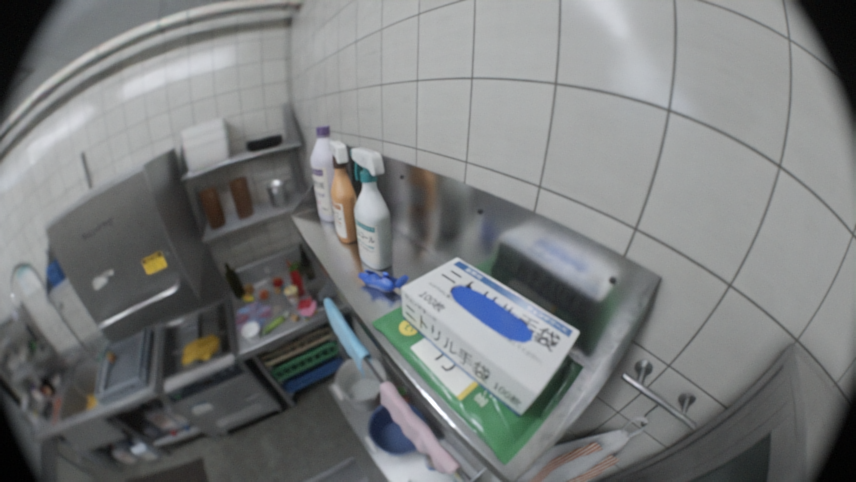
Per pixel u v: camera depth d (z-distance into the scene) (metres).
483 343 0.299
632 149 0.219
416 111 0.489
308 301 1.500
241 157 1.061
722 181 0.139
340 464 1.295
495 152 0.383
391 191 0.678
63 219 0.259
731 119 0.105
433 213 0.566
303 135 1.251
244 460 1.149
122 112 0.558
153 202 0.581
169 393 0.823
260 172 1.356
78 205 0.312
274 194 1.266
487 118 0.368
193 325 1.315
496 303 0.363
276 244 1.645
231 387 1.121
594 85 0.222
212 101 0.947
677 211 0.196
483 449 0.259
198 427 1.055
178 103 0.806
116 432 0.517
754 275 0.121
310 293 1.564
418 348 0.375
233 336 1.208
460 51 0.346
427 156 0.516
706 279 0.180
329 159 0.656
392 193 0.677
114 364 0.746
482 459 0.258
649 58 0.152
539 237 0.372
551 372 0.259
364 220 0.505
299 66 1.008
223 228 1.152
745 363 0.129
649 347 0.261
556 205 0.332
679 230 0.200
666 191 0.201
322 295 1.005
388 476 0.929
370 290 0.508
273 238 1.610
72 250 0.321
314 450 1.349
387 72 0.511
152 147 0.801
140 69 0.521
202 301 1.329
